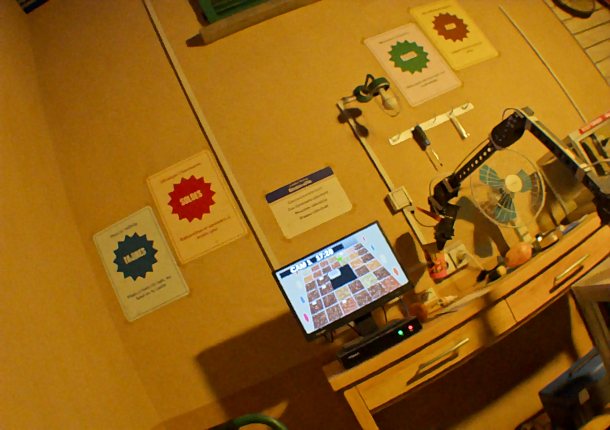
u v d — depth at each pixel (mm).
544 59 2055
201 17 2133
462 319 1259
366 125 1959
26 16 2205
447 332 1274
